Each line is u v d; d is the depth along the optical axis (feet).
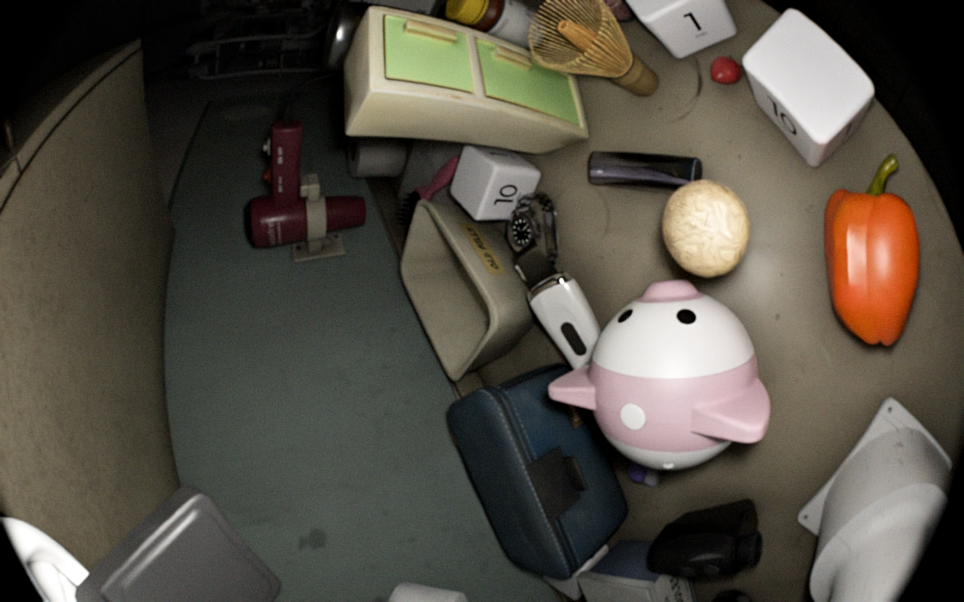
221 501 0.859
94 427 0.364
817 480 0.372
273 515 0.938
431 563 1.083
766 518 0.491
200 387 1.047
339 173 2.104
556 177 0.981
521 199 0.981
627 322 0.550
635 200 0.768
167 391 0.950
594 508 0.870
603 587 0.742
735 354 0.406
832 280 0.288
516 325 1.079
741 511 0.504
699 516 0.634
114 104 0.381
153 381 0.837
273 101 2.348
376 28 0.437
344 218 1.497
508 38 0.787
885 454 0.165
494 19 0.688
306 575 0.856
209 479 0.880
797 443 0.444
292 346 1.353
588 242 0.939
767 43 0.213
